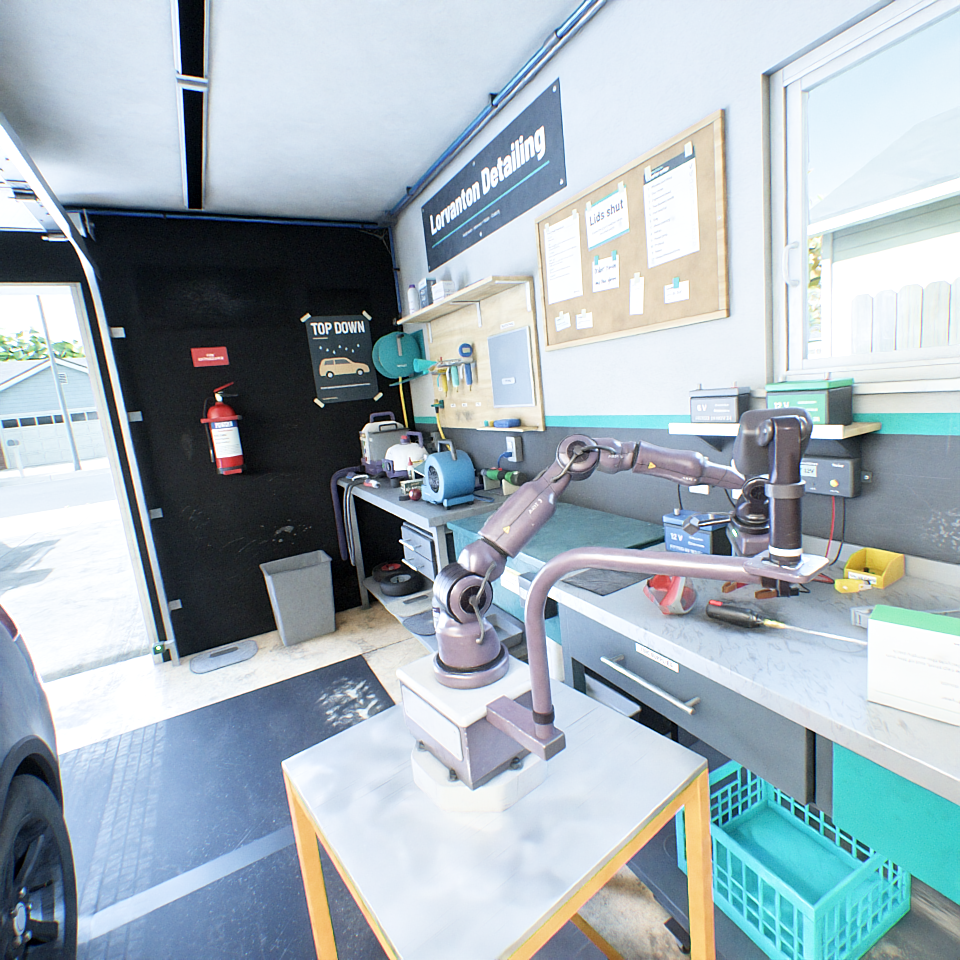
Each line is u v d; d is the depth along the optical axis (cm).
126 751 226.8
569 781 85.7
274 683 270.3
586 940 107.2
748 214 134.7
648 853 131.2
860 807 73.8
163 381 294.6
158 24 152.5
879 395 115.7
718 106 136.8
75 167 230.2
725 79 134.0
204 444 307.3
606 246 178.3
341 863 75.8
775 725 83.7
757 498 86.1
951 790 61.7
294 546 337.3
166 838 177.2
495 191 232.5
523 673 86.5
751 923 109.0
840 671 83.6
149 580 300.5
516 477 224.5
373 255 344.0
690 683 98.3
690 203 147.2
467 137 237.7
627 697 192.7
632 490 188.8
